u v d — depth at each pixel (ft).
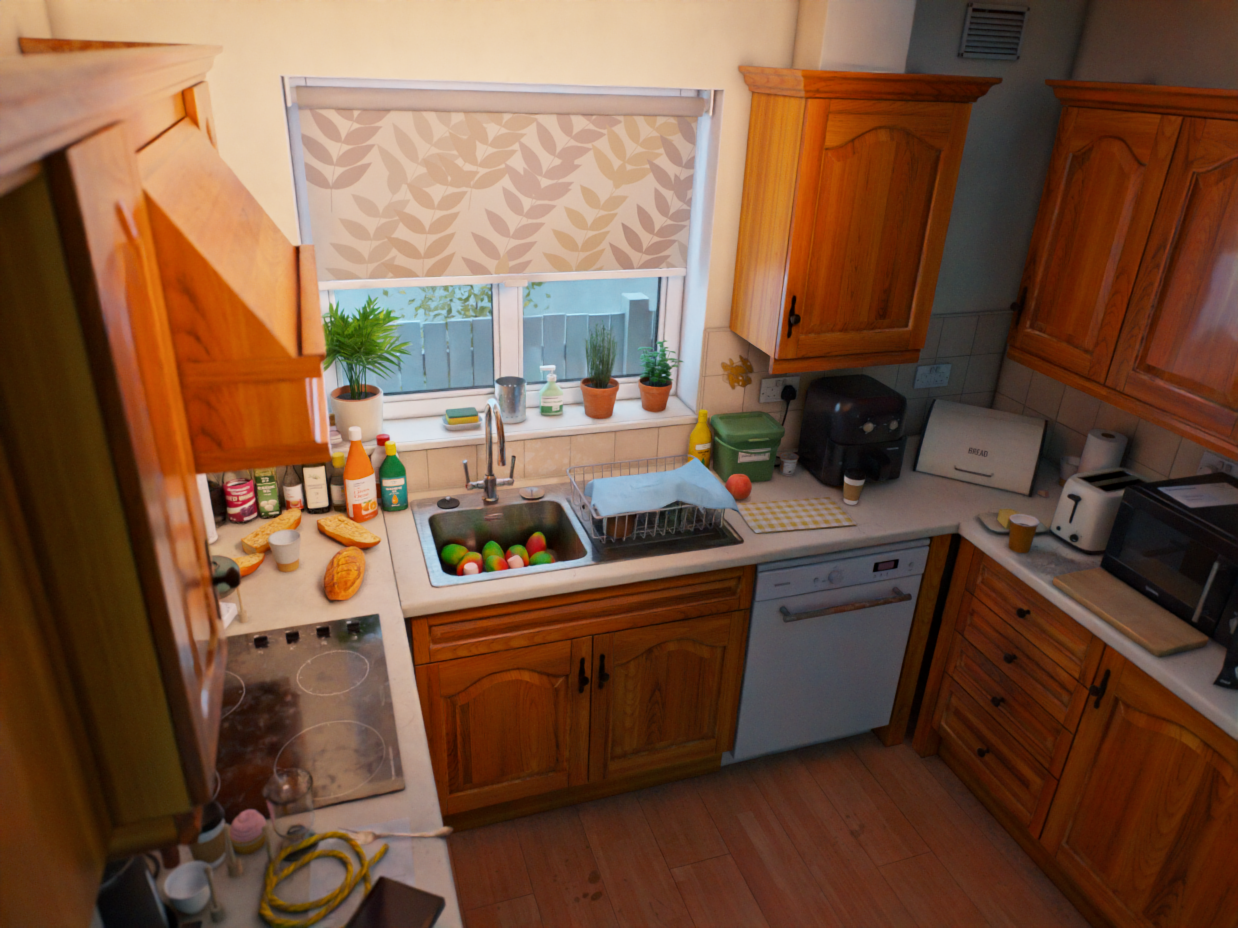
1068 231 8.274
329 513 8.384
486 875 8.238
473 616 7.393
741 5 7.912
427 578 7.433
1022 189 9.741
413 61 7.244
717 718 8.897
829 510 8.798
